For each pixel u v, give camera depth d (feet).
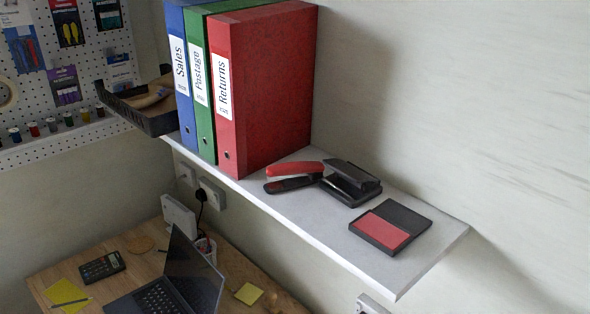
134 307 4.706
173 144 3.791
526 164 2.521
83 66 4.642
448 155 2.869
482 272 3.027
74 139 4.906
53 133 4.516
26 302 5.421
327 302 4.608
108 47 4.746
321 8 3.176
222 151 3.283
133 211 5.995
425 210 3.064
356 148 3.447
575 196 2.392
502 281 2.937
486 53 2.448
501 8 2.305
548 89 2.288
